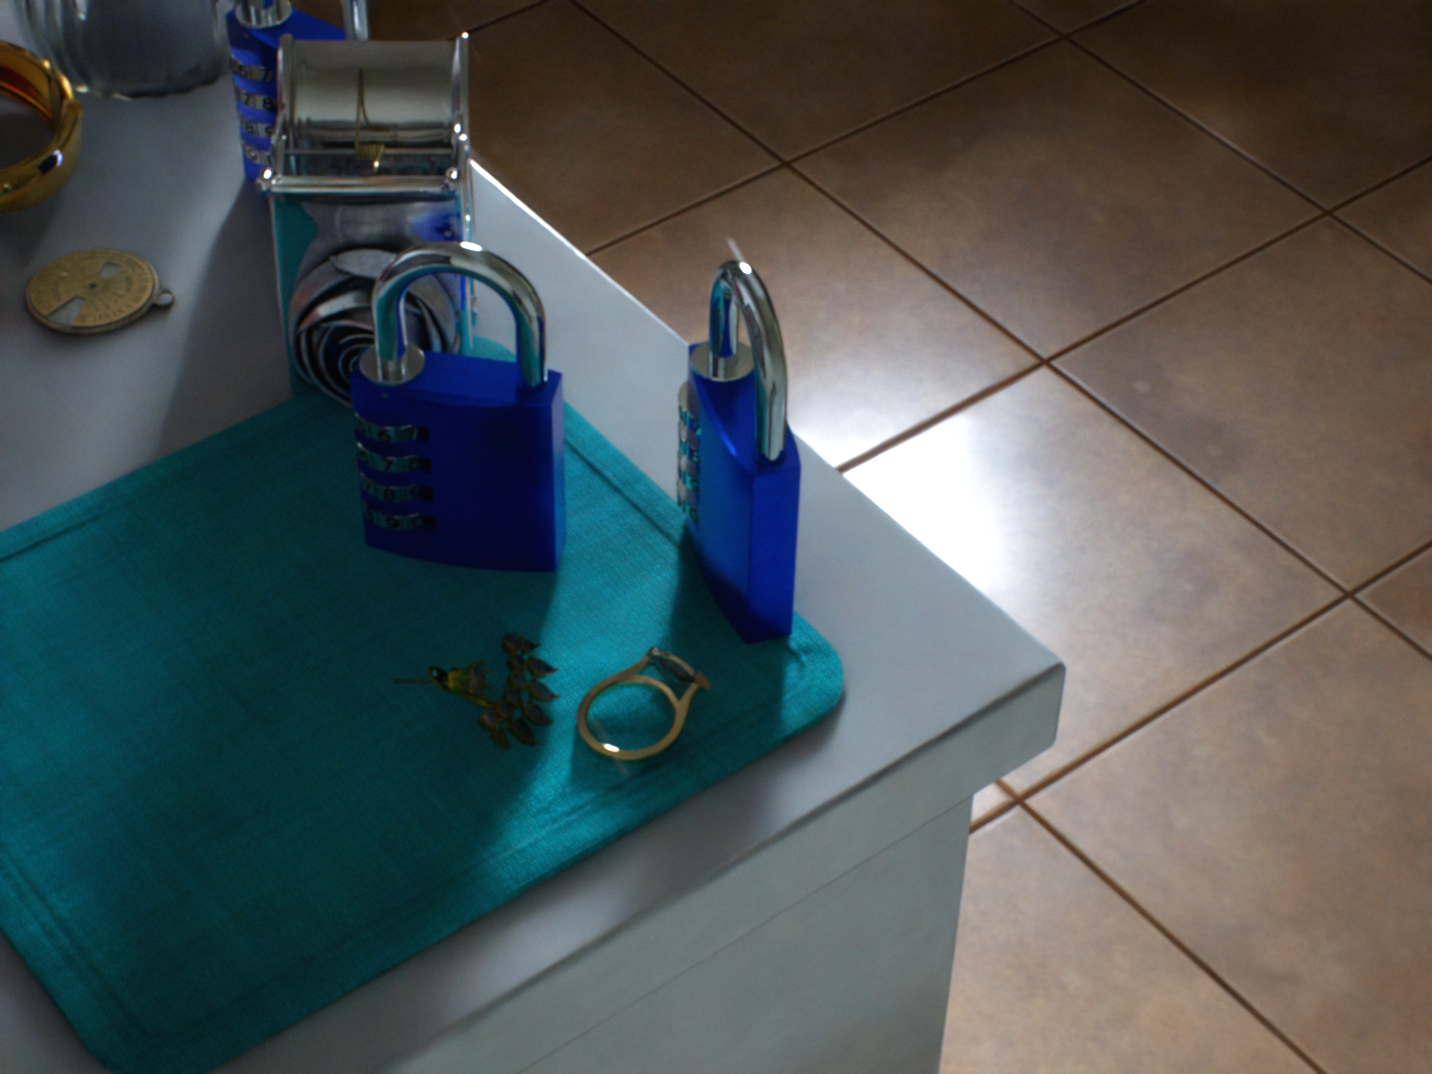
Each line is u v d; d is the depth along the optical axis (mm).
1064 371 2197
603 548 578
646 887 518
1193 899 1822
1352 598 2023
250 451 597
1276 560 2050
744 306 517
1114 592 2023
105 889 512
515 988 501
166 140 680
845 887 572
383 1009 497
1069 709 1940
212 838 521
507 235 656
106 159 674
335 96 591
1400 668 1974
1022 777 1895
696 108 2438
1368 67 2505
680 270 2277
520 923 511
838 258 2292
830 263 2287
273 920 508
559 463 559
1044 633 1992
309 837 522
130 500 586
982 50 2511
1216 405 2172
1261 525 2076
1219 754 1913
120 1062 485
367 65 591
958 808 583
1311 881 1835
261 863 517
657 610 566
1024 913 1811
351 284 576
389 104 591
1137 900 1821
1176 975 1778
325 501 587
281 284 589
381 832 523
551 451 550
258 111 650
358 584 570
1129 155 2402
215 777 532
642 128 2415
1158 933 1802
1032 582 2028
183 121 686
